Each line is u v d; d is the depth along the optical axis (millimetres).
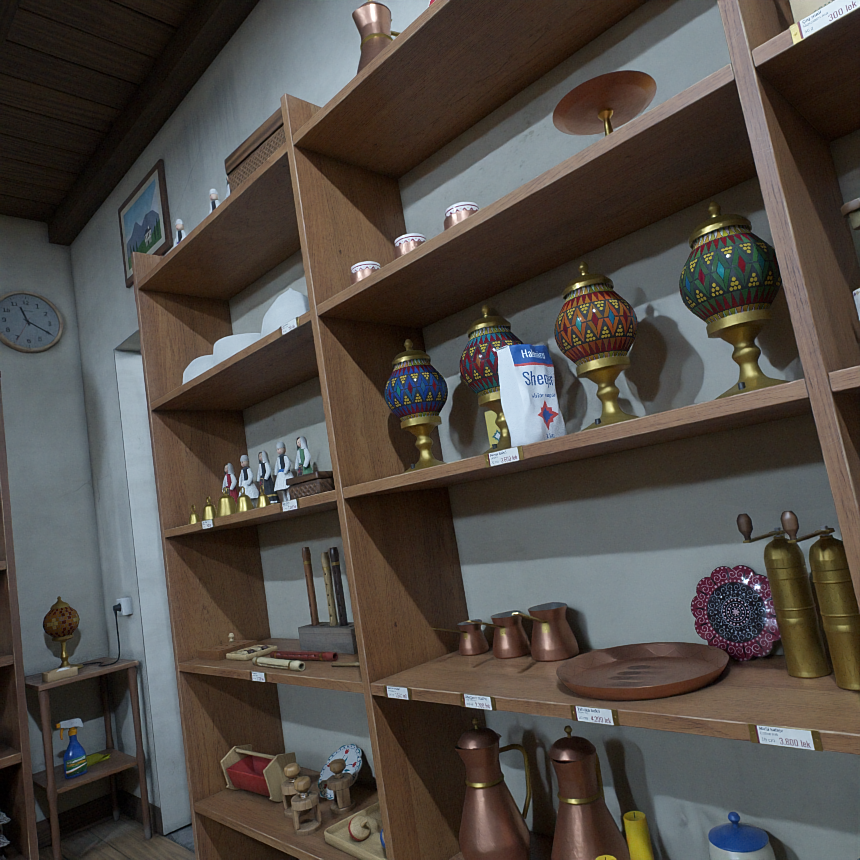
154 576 2931
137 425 3011
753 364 891
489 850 1177
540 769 1360
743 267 853
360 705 1778
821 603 851
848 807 967
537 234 1123
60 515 3123
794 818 1020
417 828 1281
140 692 2885
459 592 1485
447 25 1133
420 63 1217
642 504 1185
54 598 3039
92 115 2607
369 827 1460
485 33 1167
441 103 1345
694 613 1095
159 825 2764
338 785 1616
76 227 3226
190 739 1862
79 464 3226
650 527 1175
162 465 1961
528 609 1272
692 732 822
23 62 2285
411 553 1410
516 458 1003
